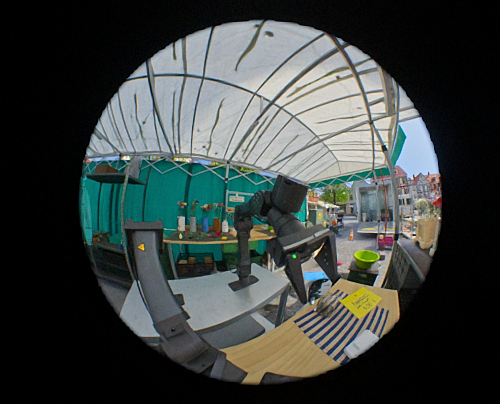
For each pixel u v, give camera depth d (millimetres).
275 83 658
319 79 414
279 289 416
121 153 609
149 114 535
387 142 618
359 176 1837
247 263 455
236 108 1076
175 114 793
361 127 793
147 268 71
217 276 504
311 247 137
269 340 125
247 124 1384
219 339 240
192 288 330
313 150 2092
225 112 1087
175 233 1036
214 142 1575
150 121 643
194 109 884
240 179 2307
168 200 1419
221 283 440
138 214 1006
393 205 2106
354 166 2037
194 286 351
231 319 209
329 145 1853
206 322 161
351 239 2943
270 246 240
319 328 134
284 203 192
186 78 399
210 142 1547
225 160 2131
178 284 316
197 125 1153
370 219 3350
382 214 2671
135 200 970
